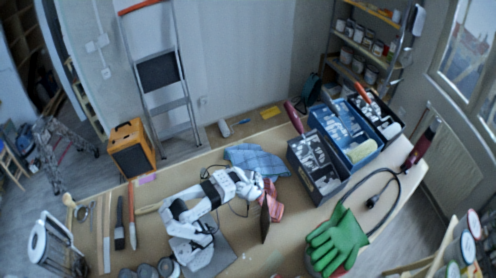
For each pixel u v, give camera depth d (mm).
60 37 1445
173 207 321
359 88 872
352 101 839
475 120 703
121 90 1341
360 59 1770
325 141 677
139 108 1532
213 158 722
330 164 669
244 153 714
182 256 420
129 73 1296
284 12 1552
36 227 240
